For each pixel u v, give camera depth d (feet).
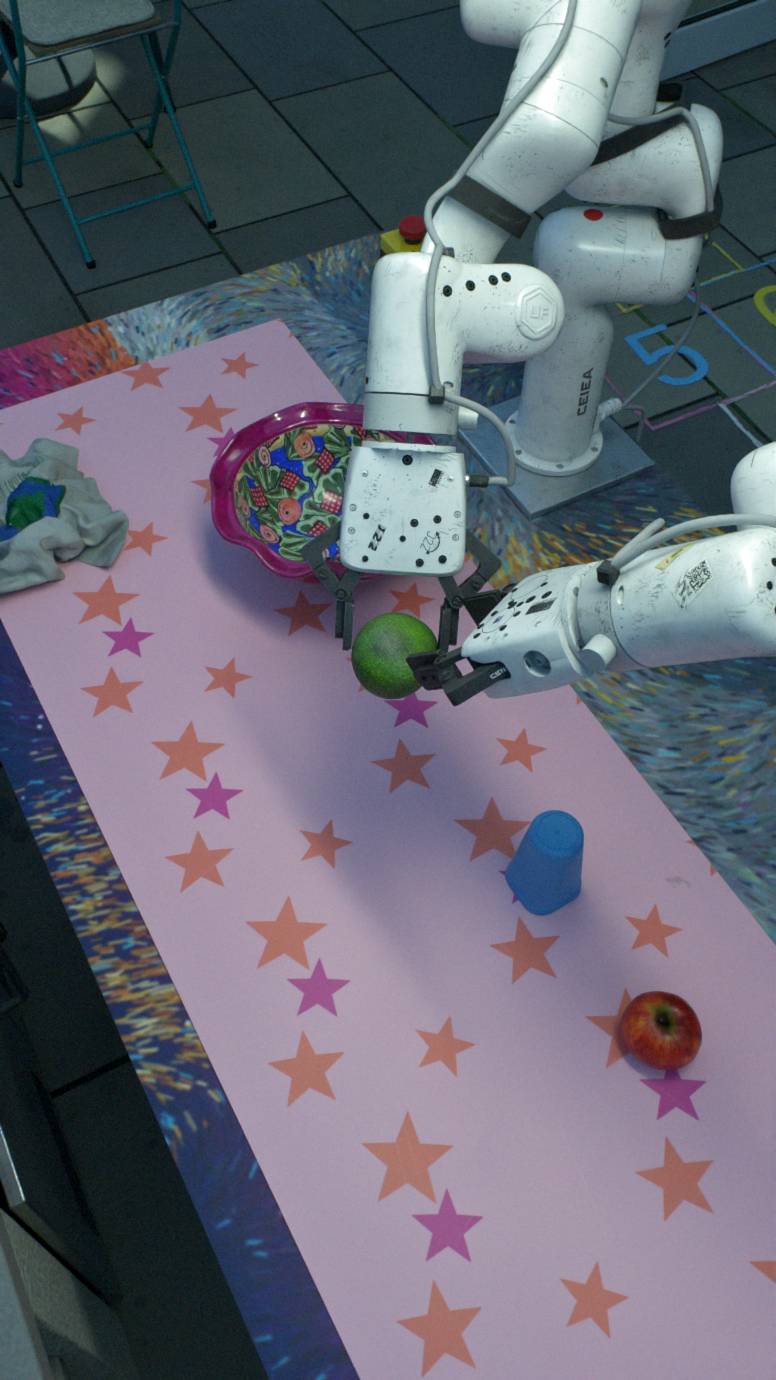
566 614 2.540
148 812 3.901
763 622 2.202
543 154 3.080
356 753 4.046
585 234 4.027
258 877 3.771
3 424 4.956
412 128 10.946
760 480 2.384
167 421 4.982
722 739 4.112
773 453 2.378
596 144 3.087
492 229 3.309
